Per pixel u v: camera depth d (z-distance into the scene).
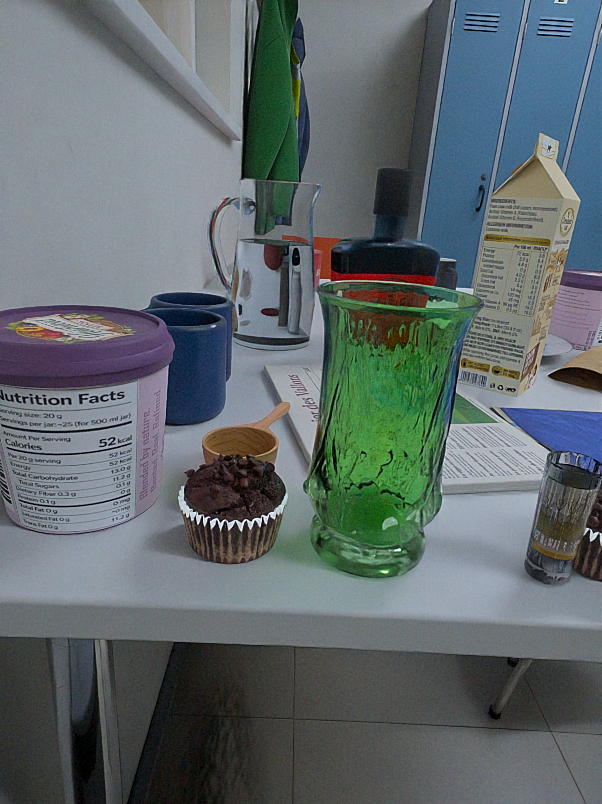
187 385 0.442
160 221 0.774
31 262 0.405
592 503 0.272
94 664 0.346
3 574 0.272
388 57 2.551
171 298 0.567
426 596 0.277
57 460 0.283
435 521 0.344
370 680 1.112
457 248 2.437
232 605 0.262
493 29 2.135
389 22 2.502
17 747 0.435
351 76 2.577
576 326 0.821
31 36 0.392
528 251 0.549
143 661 0.832
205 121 1.087
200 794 0.884
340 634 0.267
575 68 2.189
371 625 0.265
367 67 2.565
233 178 1.588
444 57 2.167
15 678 0.422
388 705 1.061
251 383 0.577
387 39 2.525
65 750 0.368
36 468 0.285
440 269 1.085
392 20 2.499
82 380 0.266
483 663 1.176
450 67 2.180
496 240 0.566
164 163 0.780
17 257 0.385
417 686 1.107
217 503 0.276
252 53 1.943
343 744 0.979
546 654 0.273
